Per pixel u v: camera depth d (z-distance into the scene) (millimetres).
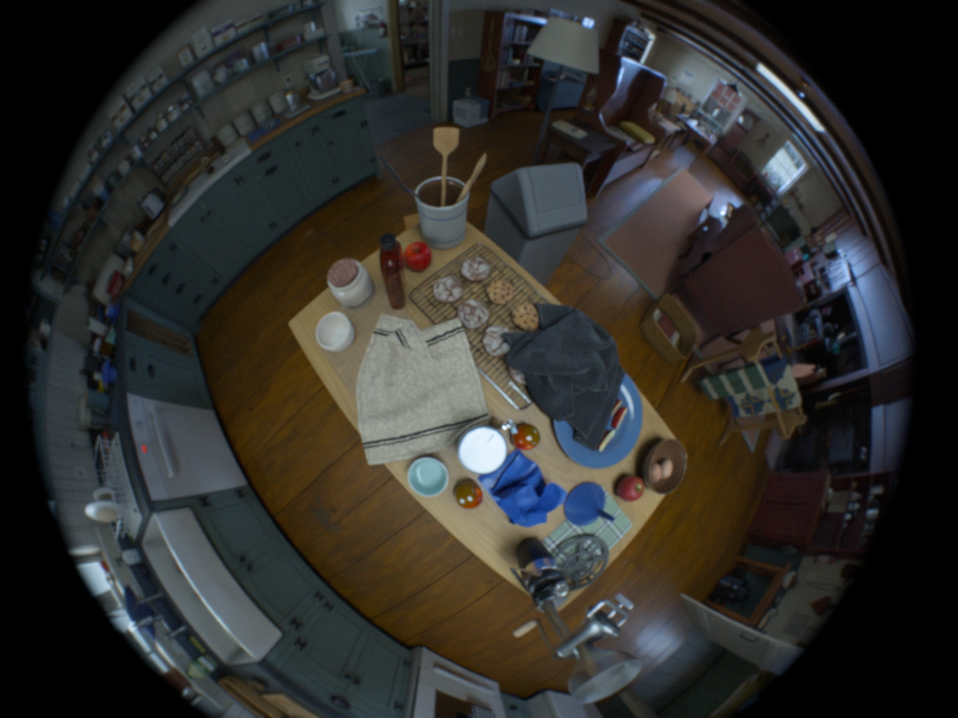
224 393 1304
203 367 1332
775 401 852
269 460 1227
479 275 627
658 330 1435
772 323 1866
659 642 842
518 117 2399
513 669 866
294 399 1349
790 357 928
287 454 1253
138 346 636
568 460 545
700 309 1732
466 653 925
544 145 1489
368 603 1018
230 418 1264
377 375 549
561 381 539
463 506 460
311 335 589
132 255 575
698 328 1672
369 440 528
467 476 526
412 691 492
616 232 1862
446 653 918
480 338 612
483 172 1958
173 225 717
